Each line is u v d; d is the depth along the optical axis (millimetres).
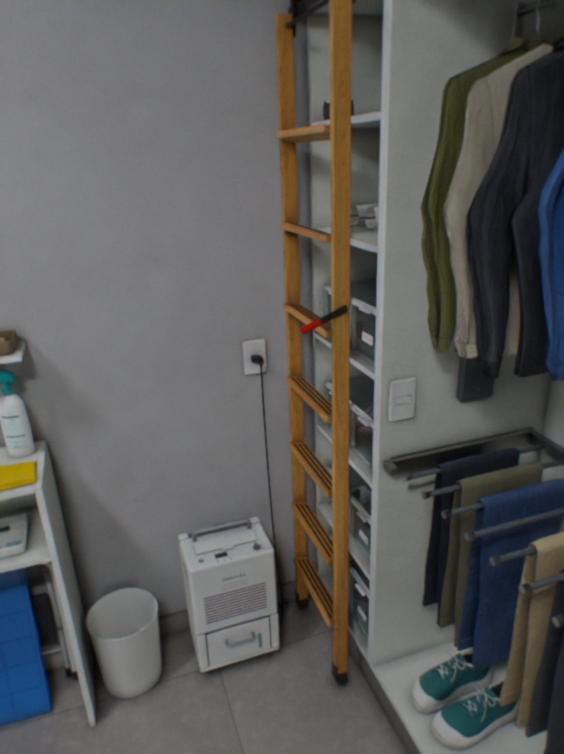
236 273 1845
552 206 912
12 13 1428
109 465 1932
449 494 1626
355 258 1918
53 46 1479
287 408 2080
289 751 1792
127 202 1666
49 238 1632
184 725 1888
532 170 1089
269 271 1878
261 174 1762
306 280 1931
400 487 1697
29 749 1832
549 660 1306
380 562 1778
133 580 2122
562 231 932
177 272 1782
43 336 1719
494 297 1154
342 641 1935
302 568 2169
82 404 1830
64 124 1547
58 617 2013
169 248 1749
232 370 1958
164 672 2086
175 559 2150
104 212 1655
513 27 1279
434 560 1744
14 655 1895
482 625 1583
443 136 1224
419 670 1916
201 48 1590
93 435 1877
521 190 1103
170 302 1808
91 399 1833
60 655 2108
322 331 1558
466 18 1279
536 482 1591
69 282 1690
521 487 1577
